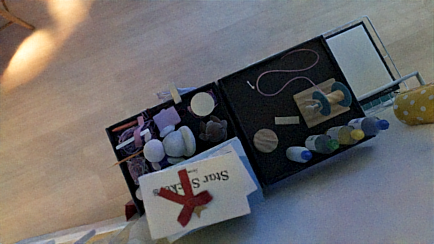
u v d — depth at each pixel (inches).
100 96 63.54
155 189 18.64
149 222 18.35
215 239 24.14
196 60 64.62
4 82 64.08
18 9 66.54
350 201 19.69
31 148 61.98
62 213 60.03
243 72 32.38
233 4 66.49
